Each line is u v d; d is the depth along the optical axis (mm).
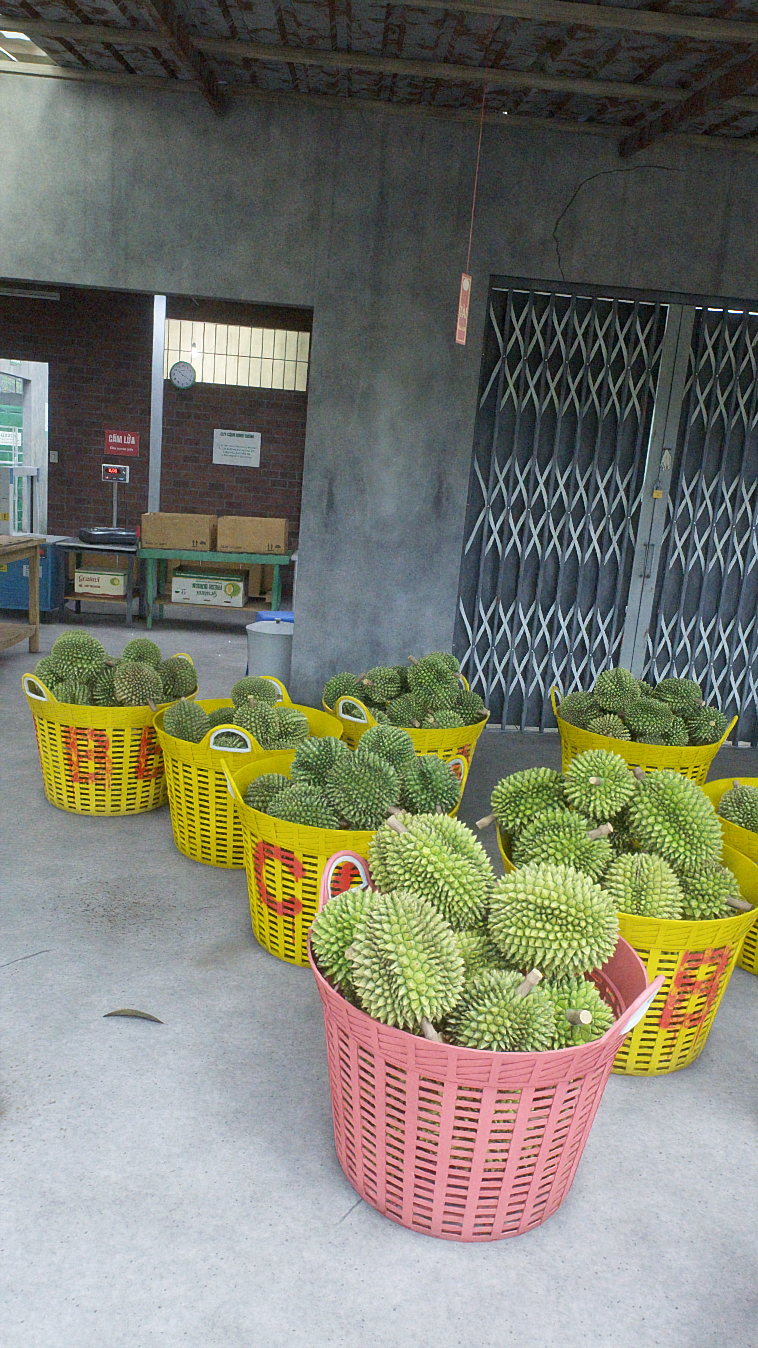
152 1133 2018
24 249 4774
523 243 4857
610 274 4906
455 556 5195
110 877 3202
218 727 3105
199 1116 2082
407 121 4713
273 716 3339
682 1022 2314
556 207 4826
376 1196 1844
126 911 2972
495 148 4755
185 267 4821
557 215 4834
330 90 4504
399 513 5132
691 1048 2377
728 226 4877
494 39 3551
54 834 3515
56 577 7750
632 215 4848
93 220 4757
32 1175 1875
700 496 5277
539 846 2338
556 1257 1783
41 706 3608
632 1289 1726
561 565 5267
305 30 3582
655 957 2221
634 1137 2132
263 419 9909
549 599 5372
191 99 4654
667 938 2188
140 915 2958
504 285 4923
